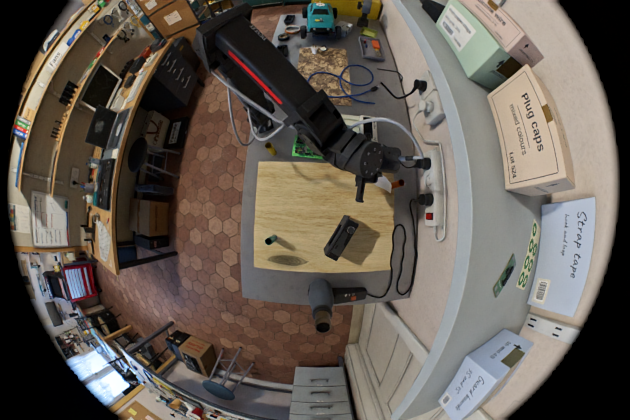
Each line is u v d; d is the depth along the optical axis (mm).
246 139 1520
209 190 1447
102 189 627
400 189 552
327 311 335
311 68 631
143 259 886
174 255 1290
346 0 616
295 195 550
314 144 284
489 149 106
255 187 557
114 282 1227
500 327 73
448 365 72
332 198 547
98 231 595
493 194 100
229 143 1514
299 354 1184
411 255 516
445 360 74
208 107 1588
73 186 470
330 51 649
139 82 757
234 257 1354
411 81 555
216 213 1414
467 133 108
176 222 1399
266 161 570
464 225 105
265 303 1287
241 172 1469
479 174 102
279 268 514
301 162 566
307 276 512
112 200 638
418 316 414
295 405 530
